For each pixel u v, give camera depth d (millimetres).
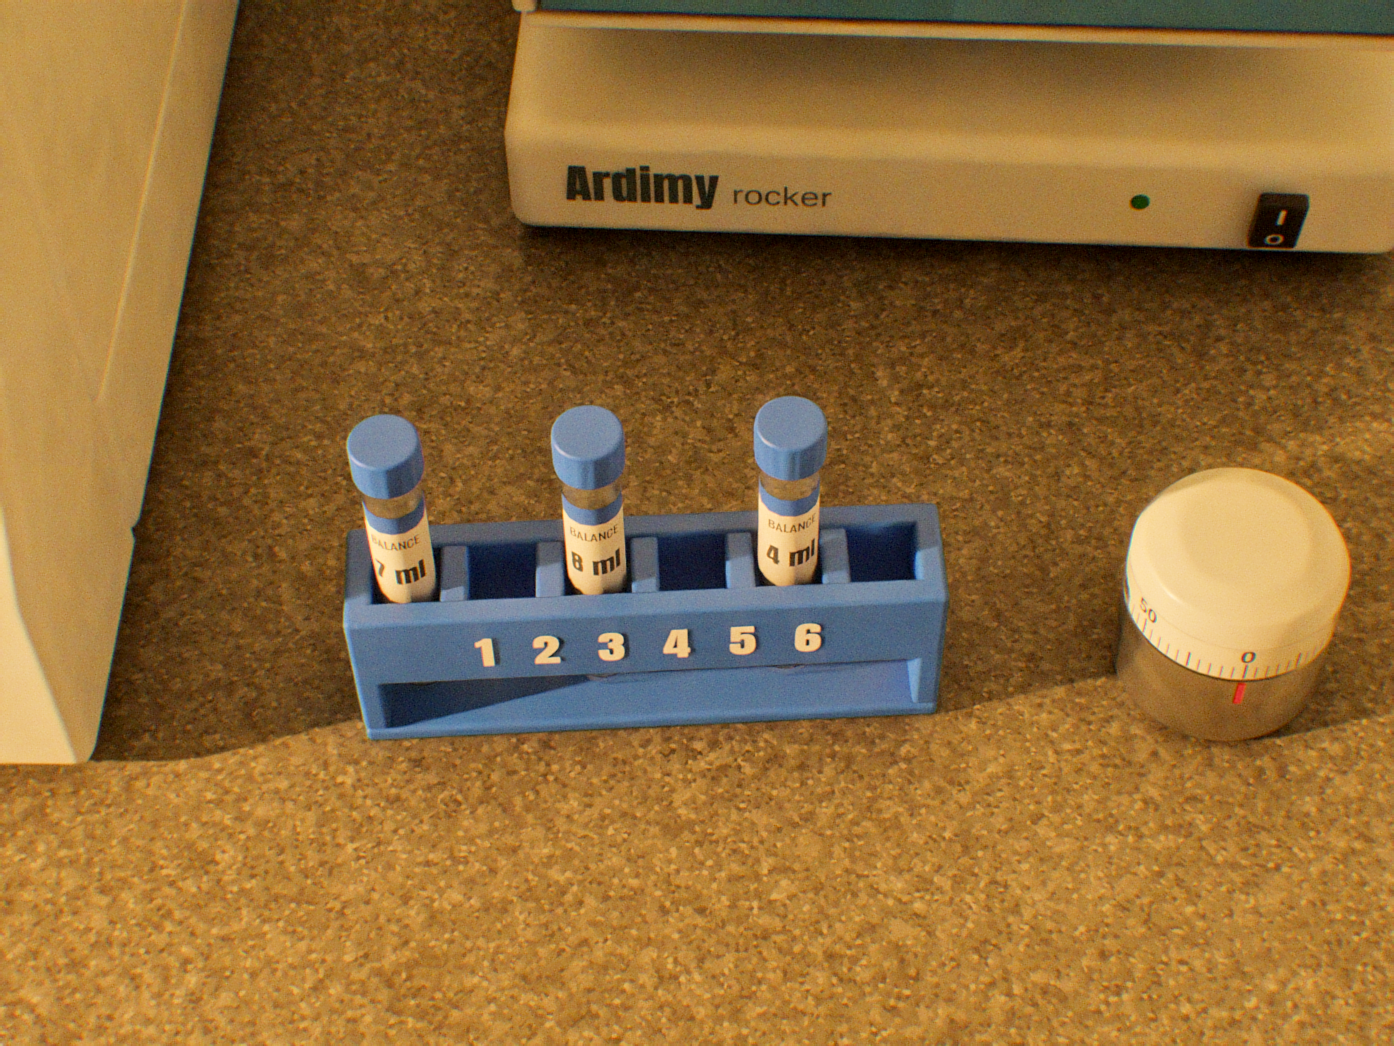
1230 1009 701
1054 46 851
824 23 798
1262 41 793
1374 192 829
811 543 708
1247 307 855
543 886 727
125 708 765
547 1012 703
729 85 842
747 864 730
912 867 729
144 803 745
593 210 856
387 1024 701
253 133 911
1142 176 829
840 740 755
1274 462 816
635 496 810
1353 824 736
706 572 742
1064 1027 698
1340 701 761
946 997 704
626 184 845
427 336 852
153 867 732
